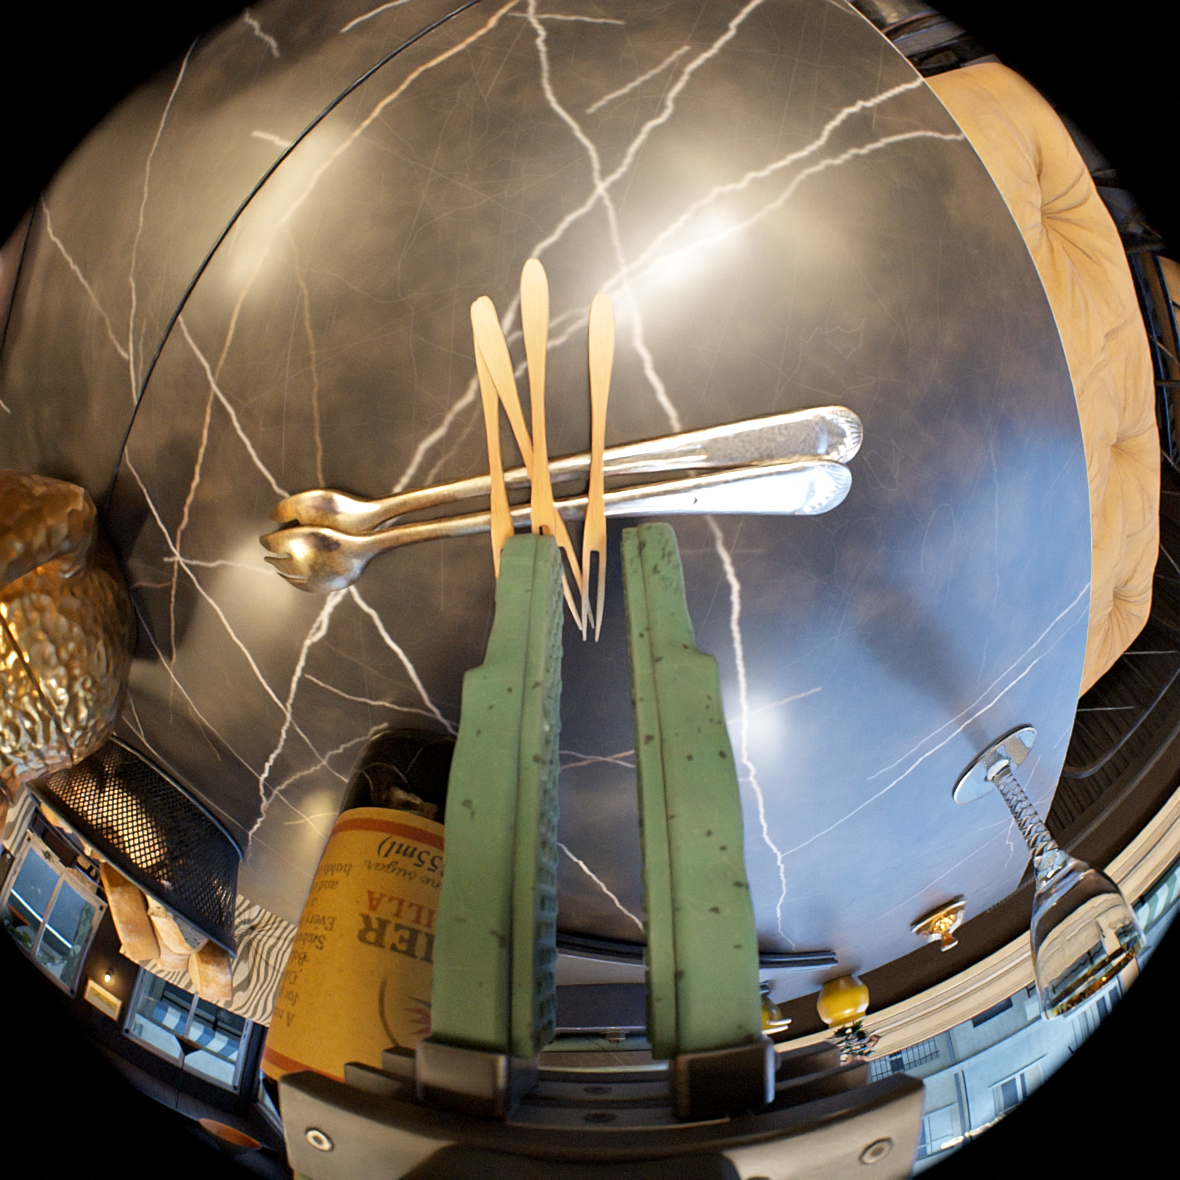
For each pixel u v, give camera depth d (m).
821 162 0.071
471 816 0.061
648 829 0.058
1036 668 0.156
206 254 0.077
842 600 0.135
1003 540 0.122
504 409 0.108
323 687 0.156
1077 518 0.115
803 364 0.100
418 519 0.123
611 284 0.093
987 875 0.336
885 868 0.254
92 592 0.102
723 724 0.067
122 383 0.092
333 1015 0.067
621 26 0.051
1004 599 0.135
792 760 0.175
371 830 0.122
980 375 0.095
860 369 0.099
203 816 0.219
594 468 0.108
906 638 0.143
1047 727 0.184
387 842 0.119
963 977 0.533
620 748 0.168
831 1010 0.487
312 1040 0.058
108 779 0.170
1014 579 0.130
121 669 0.120
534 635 0.082
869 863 0.244
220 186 0.066
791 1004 0.836
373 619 0.140
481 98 0.065
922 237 0.077
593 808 0.189
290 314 0.092
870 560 0.128
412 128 0.068
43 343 0.072
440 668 0.149
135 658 0.156
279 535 0.111
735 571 0.130
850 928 0.338
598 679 0.151
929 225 0.075
